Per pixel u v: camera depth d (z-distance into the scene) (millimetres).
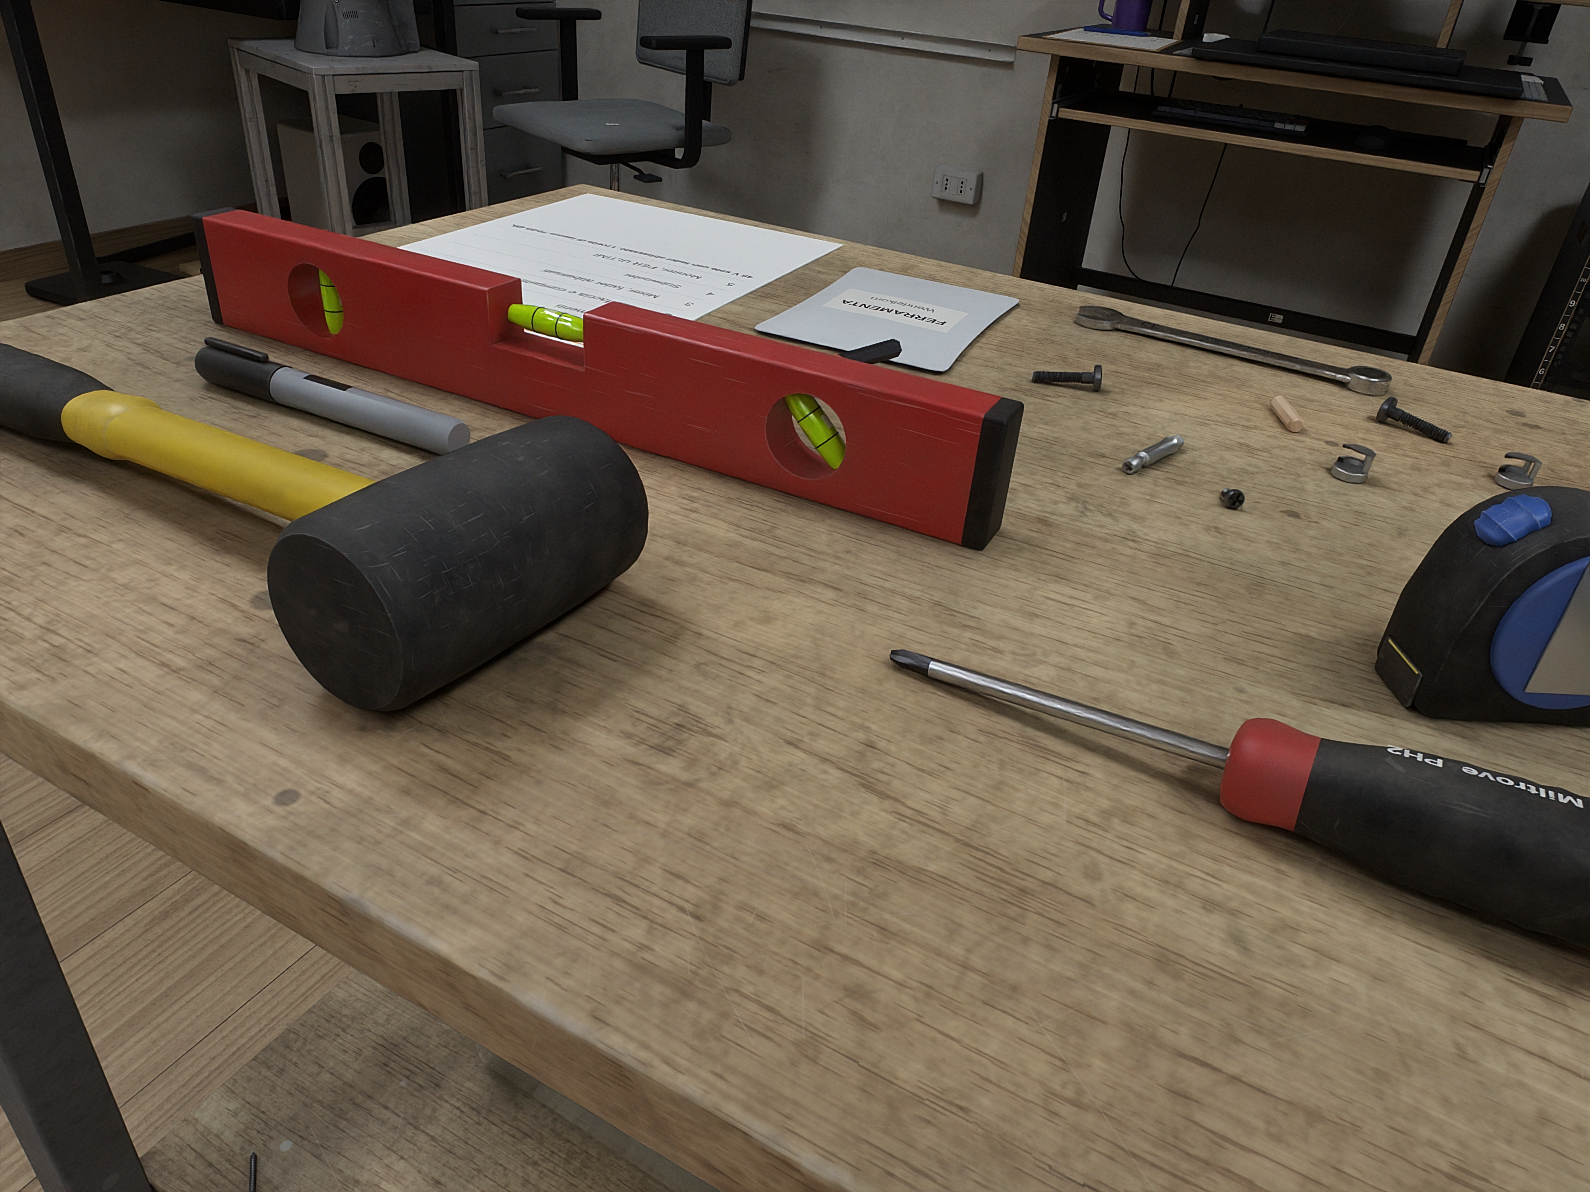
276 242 498
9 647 314
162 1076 1005
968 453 388
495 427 464
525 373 465
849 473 414
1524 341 2453
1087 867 272
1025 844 277
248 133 2634
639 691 319
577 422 340
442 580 279
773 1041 224
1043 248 2512
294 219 3177
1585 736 335
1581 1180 211
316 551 275
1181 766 308
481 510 294
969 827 281
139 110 2931
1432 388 596
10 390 402
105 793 288
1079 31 2334
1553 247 2495
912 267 723
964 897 261
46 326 523
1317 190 2672
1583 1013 245
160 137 3001
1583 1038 240
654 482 432
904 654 336
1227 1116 217
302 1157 730
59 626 324
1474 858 253
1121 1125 214
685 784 287
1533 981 252
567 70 2962
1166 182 2827
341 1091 771
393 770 283
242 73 2562
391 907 246
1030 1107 216
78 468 407
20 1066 587
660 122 2738
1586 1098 227
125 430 379
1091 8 2738
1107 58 2113
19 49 2107
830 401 404
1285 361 598
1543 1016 244
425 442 432
